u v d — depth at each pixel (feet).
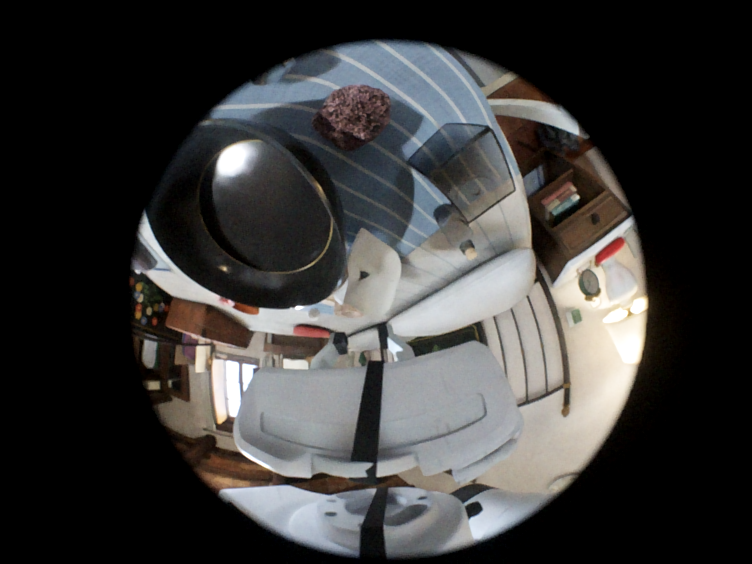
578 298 0.648
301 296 0.818
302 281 0.836
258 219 0.381
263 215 0.377
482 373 0.205
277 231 0.492
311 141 0.198
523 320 1.565
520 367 1.420
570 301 0.789
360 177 0.392
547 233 0.690
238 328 1.897
